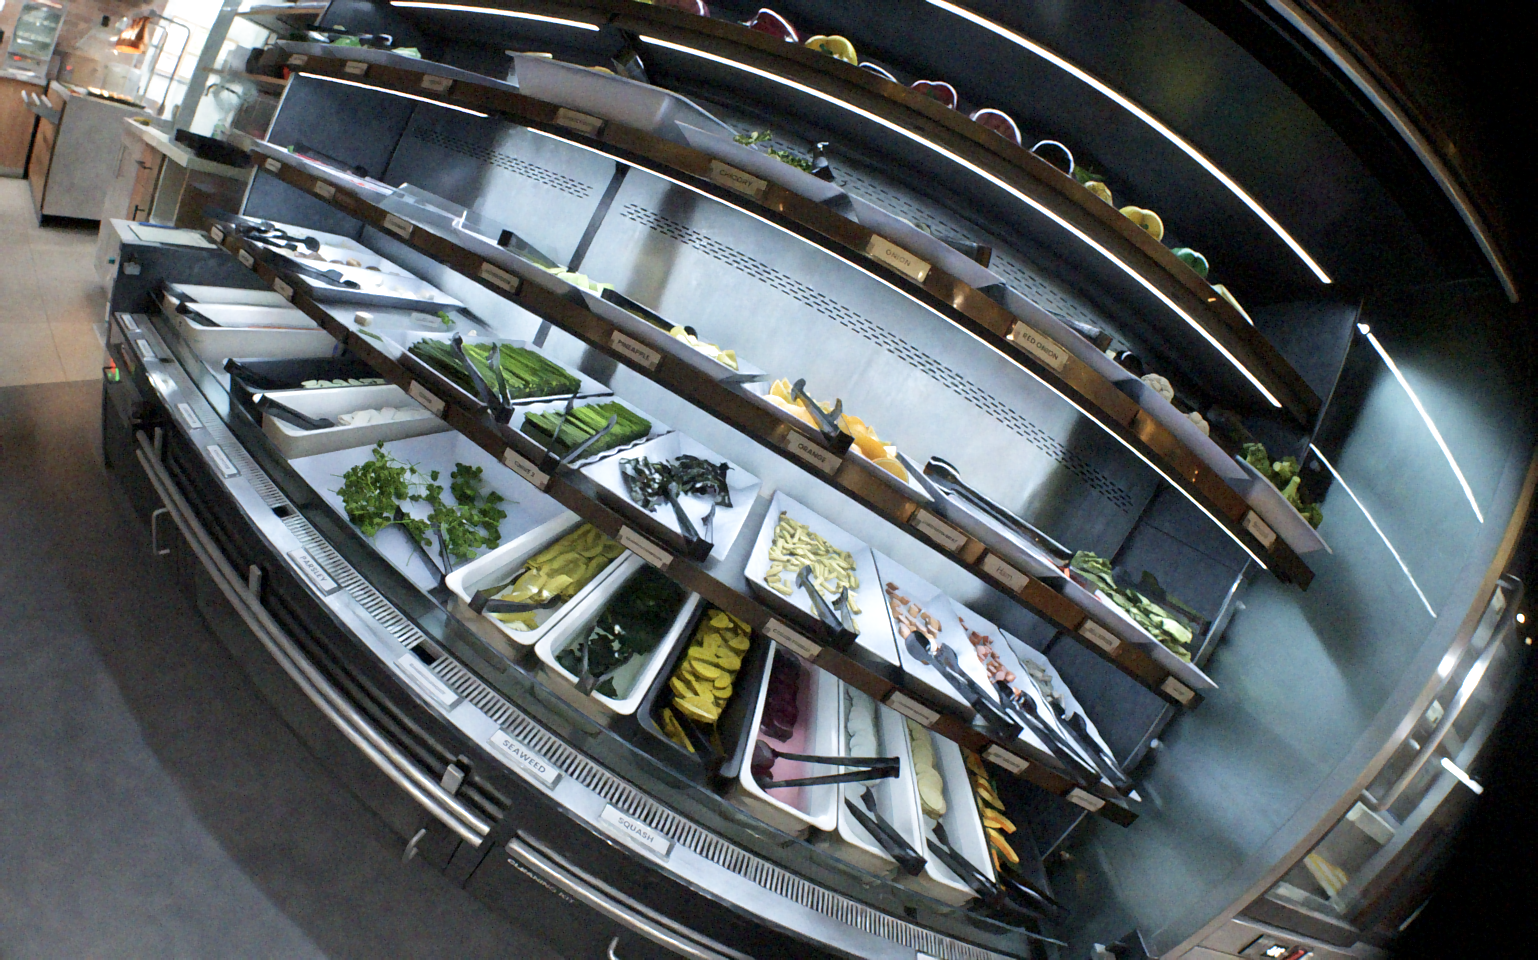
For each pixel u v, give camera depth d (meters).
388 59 0.721
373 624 0.614
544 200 1.221
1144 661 0.526
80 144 1.601
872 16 0.760
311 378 1.041
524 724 0.604
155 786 0.507
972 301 0.525
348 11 0.913
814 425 0.786
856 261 0.599
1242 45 0.282
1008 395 0.955
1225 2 0.254
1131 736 0.598
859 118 0.780
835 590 0.792
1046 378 0.541
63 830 0.328
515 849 0.530
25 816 0.291
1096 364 0.480
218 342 0.915
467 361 0.769
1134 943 0.324
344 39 0.838
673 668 0.869
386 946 0.522
